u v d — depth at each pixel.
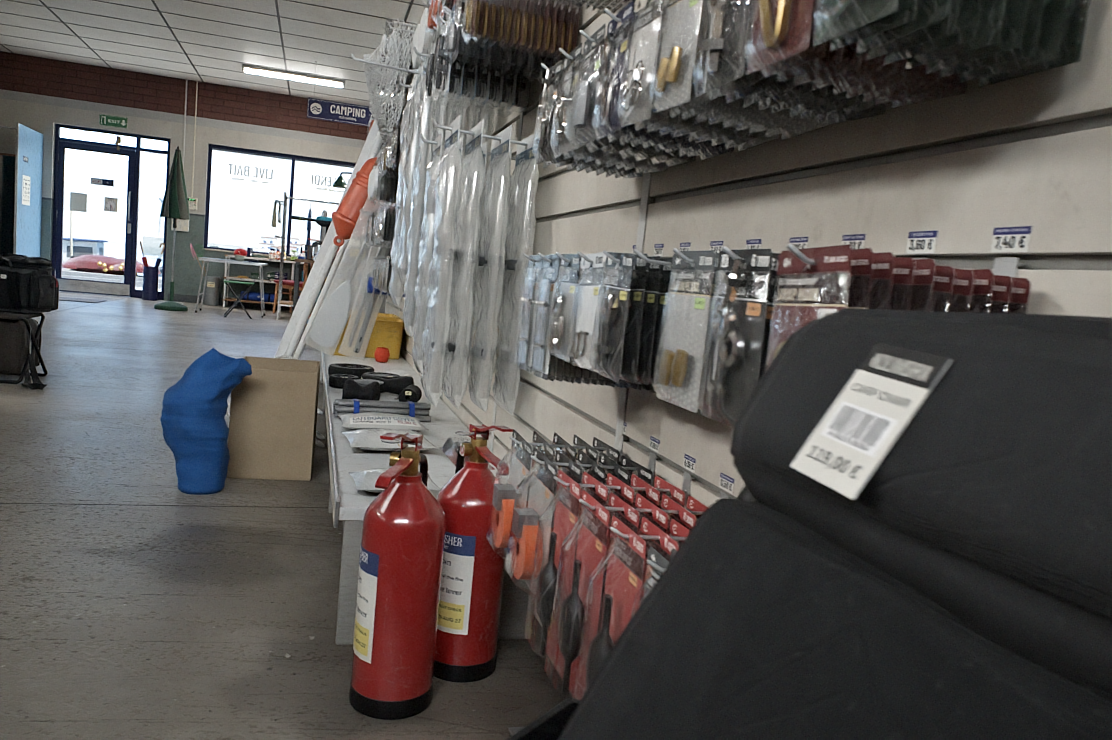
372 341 4.434
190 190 11.880
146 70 11.323
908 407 0.334
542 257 1.235
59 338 6.357
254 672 1.564
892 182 0.771
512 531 1.225
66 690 1.439
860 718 0.299
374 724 1.427
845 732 0.300
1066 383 0.288
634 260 0.962
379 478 1.341
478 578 1.582
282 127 12.107
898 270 0.576
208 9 8.169
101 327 7.452
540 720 0.483
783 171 0.959
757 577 0.384
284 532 2.378
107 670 1.519
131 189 11.747
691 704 0.365
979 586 0.287
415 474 1.460
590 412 1.547
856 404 0.360
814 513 0.378
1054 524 0.261
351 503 1.704
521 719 1.490
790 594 0.361
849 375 0.384
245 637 1.703
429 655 1.477
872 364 0.366
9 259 4.303
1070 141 0.591
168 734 1.339
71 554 2.057
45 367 4.542
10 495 2.470
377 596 1.423
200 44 9.595
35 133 10.961
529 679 1.642
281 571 2.080
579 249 1.672
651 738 0.378
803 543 0.385
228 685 1.508
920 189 0.735
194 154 11.821
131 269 11.880
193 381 2.599
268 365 3.203
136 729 1.344
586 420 1.567
